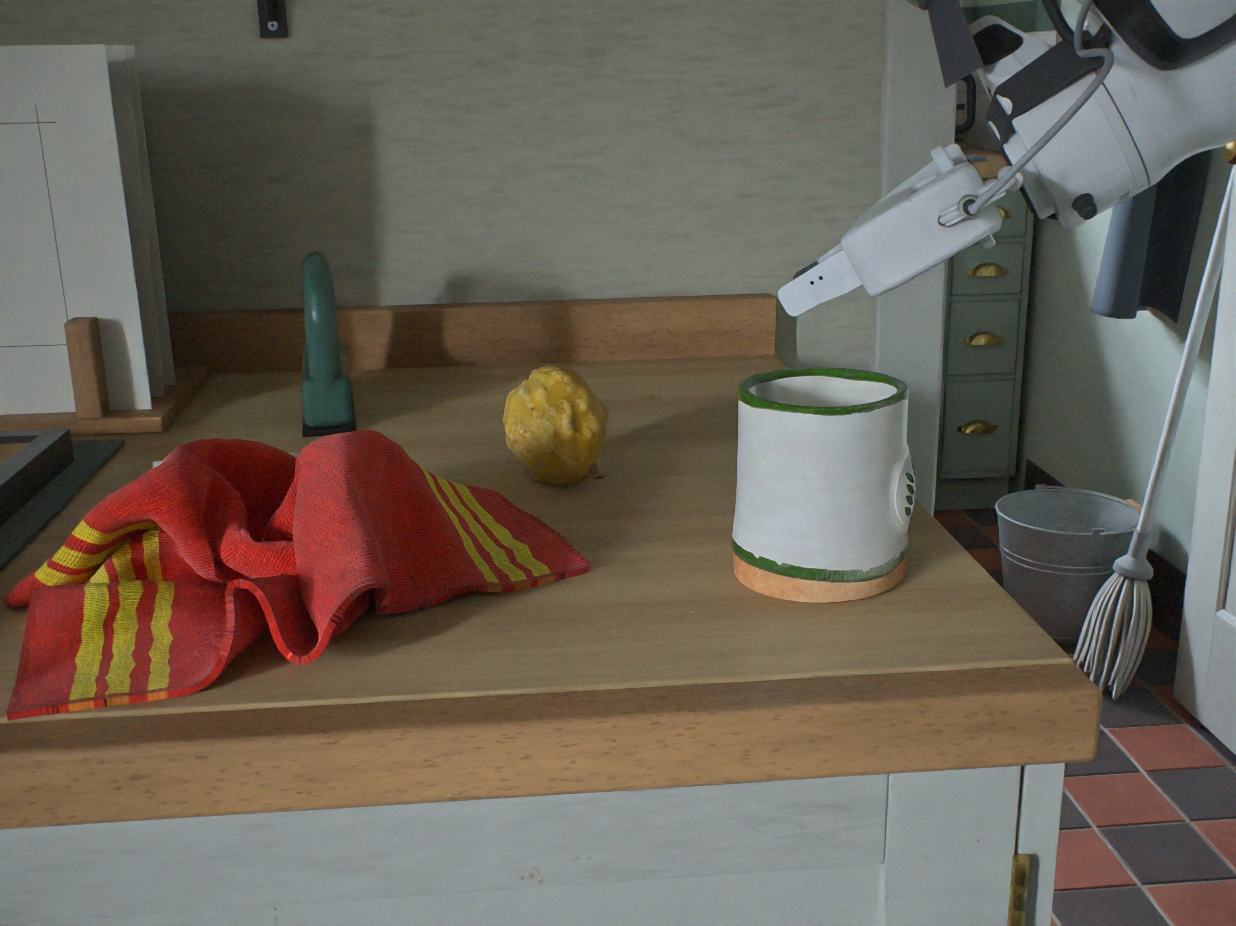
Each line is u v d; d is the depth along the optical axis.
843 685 0.554
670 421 0.962
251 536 0.696
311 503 0.623
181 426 0.971
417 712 0.537
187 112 1.098
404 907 0.589
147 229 1.005
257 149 1.112
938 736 0.545
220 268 1.137
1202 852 1.998
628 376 1.101
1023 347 3.362
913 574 0.672
